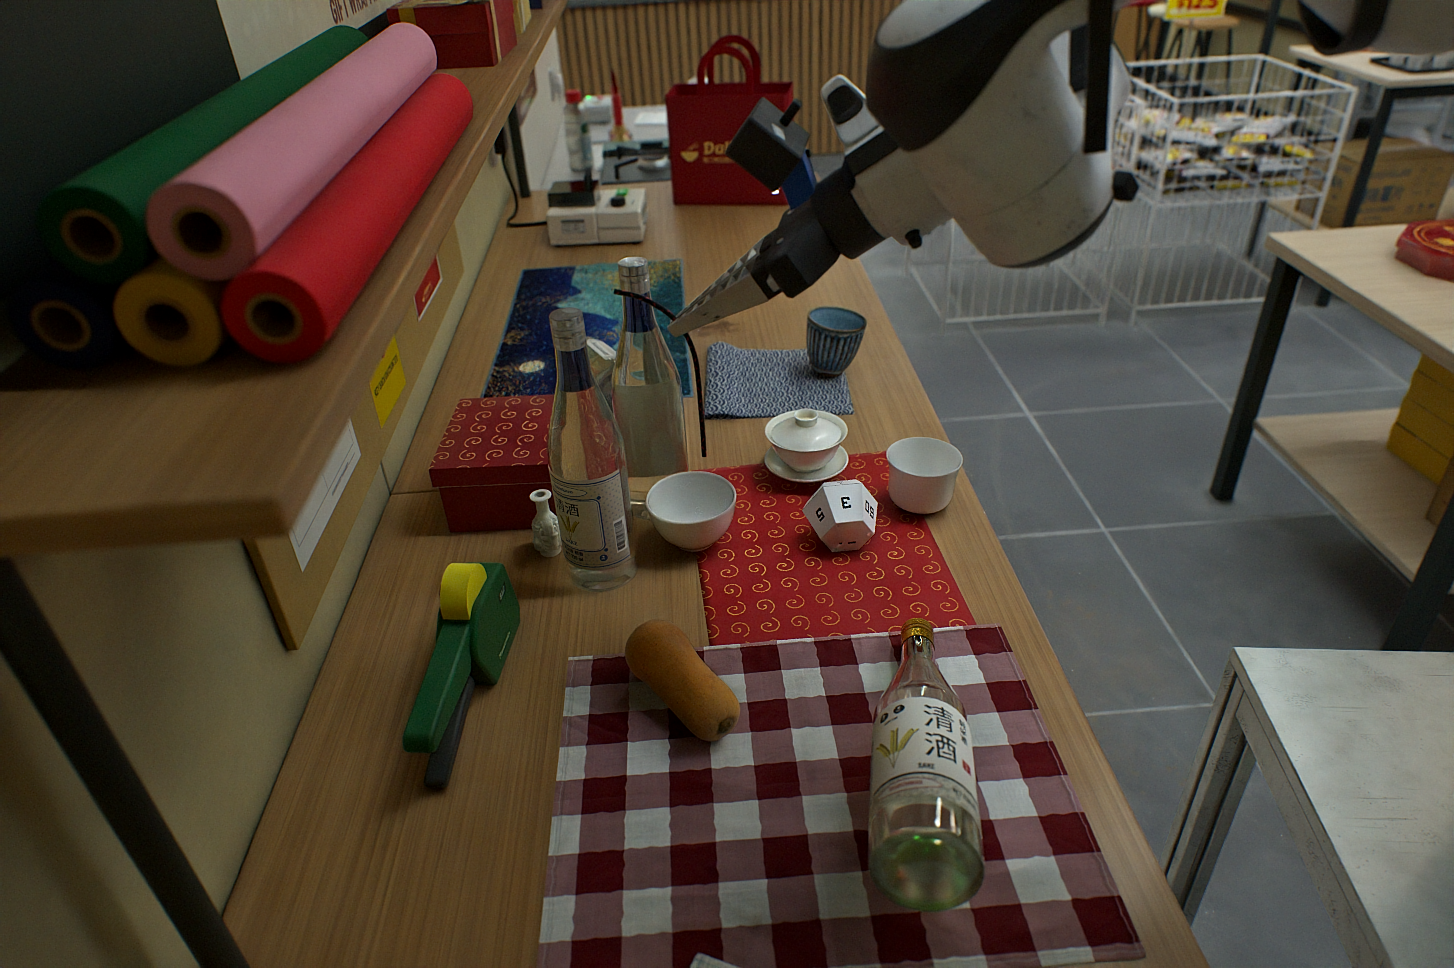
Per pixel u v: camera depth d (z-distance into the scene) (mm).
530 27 1437
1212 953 1576
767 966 663
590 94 4951
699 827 759
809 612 963
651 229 1933
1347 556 2393
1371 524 2090
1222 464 2568
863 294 1616
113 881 596
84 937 566
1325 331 3420
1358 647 2133
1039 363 3315
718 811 770
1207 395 3082
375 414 1114
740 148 675
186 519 410
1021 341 3461
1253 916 1626
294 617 856
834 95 701
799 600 978
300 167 557
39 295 495
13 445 454
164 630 672
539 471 1052
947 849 643
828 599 978
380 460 1120
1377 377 3130
